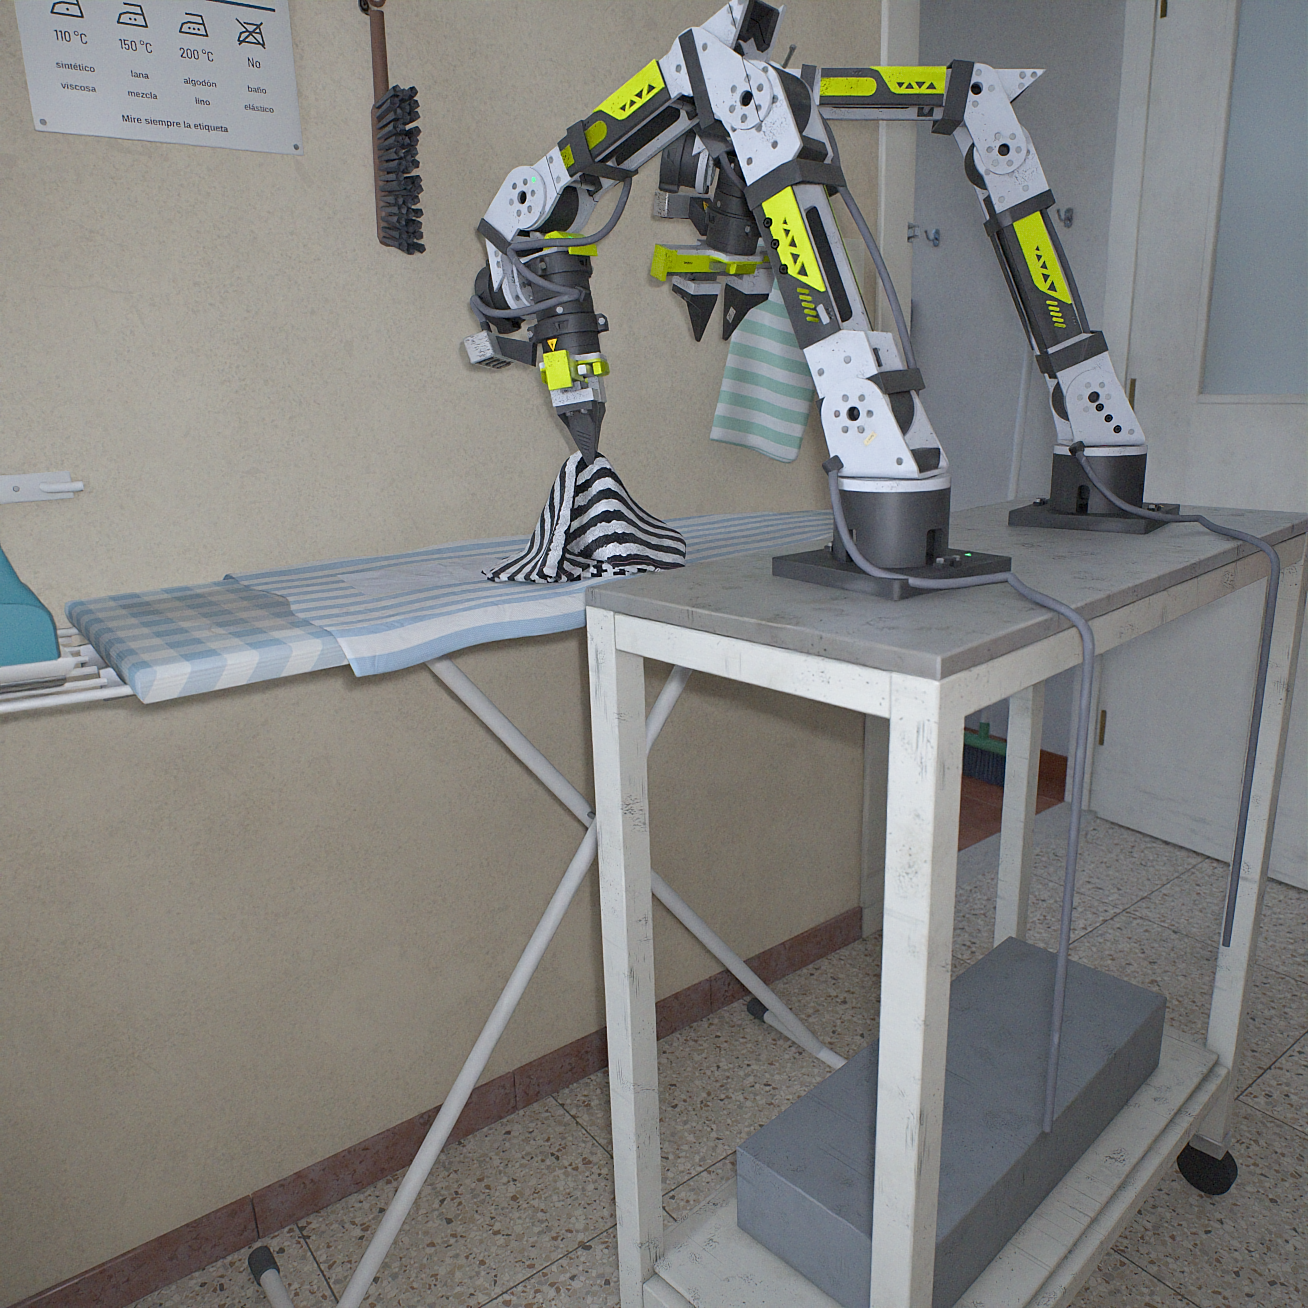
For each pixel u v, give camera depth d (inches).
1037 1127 40.92
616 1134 38.60
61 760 42.60
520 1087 60.63
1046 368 42.35
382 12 43.46
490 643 54.05
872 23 61.86
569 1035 62.71
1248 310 79.20
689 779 64.70
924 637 25.68
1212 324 81.61
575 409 38.12
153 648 31.87
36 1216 45.47
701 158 40.70
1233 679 84.63
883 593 30.27
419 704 52.21
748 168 32.03
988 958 52.83
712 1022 68.82
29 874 42.68
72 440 40.62
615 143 34.61
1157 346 84.97
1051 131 95.33
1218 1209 52.08
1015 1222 40.37
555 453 54.23
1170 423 85.22
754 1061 64.76
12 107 37.35
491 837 56.44
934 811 25.04
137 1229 48.43
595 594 32.91
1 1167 44.18
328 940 51.64
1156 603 32.98
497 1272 49.84
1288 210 75.65
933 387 111.25
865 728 74.15
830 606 29.39
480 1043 46.30
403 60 45.55
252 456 44.93
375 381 47.62
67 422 40.40
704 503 61.10
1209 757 87.49
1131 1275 48.47
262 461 45.23
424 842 53.93
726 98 31.71
